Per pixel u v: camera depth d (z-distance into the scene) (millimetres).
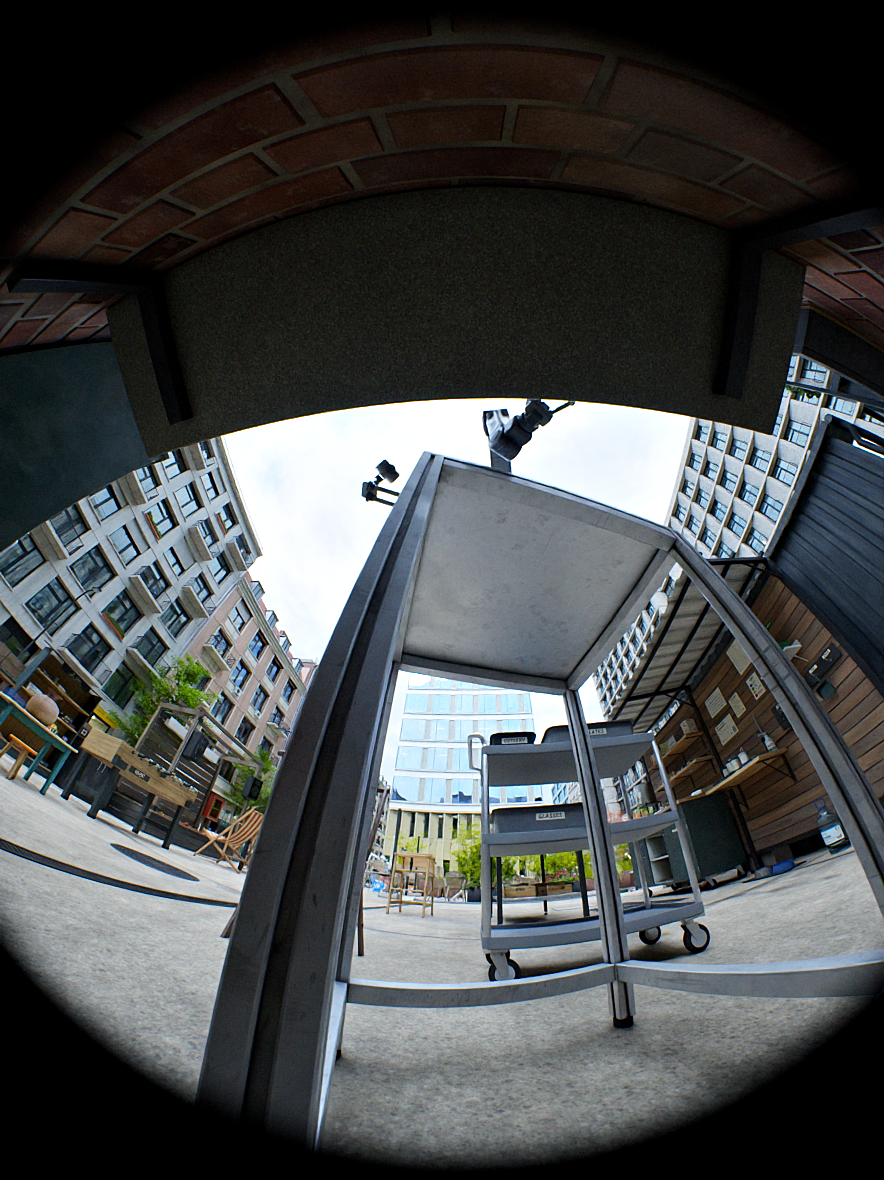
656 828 907
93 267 156
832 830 951
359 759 134
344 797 118
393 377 417
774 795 1661
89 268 152
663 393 405
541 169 195
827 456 1484
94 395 379
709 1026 169
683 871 1941
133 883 620
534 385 420
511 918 2361
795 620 1744
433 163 188
